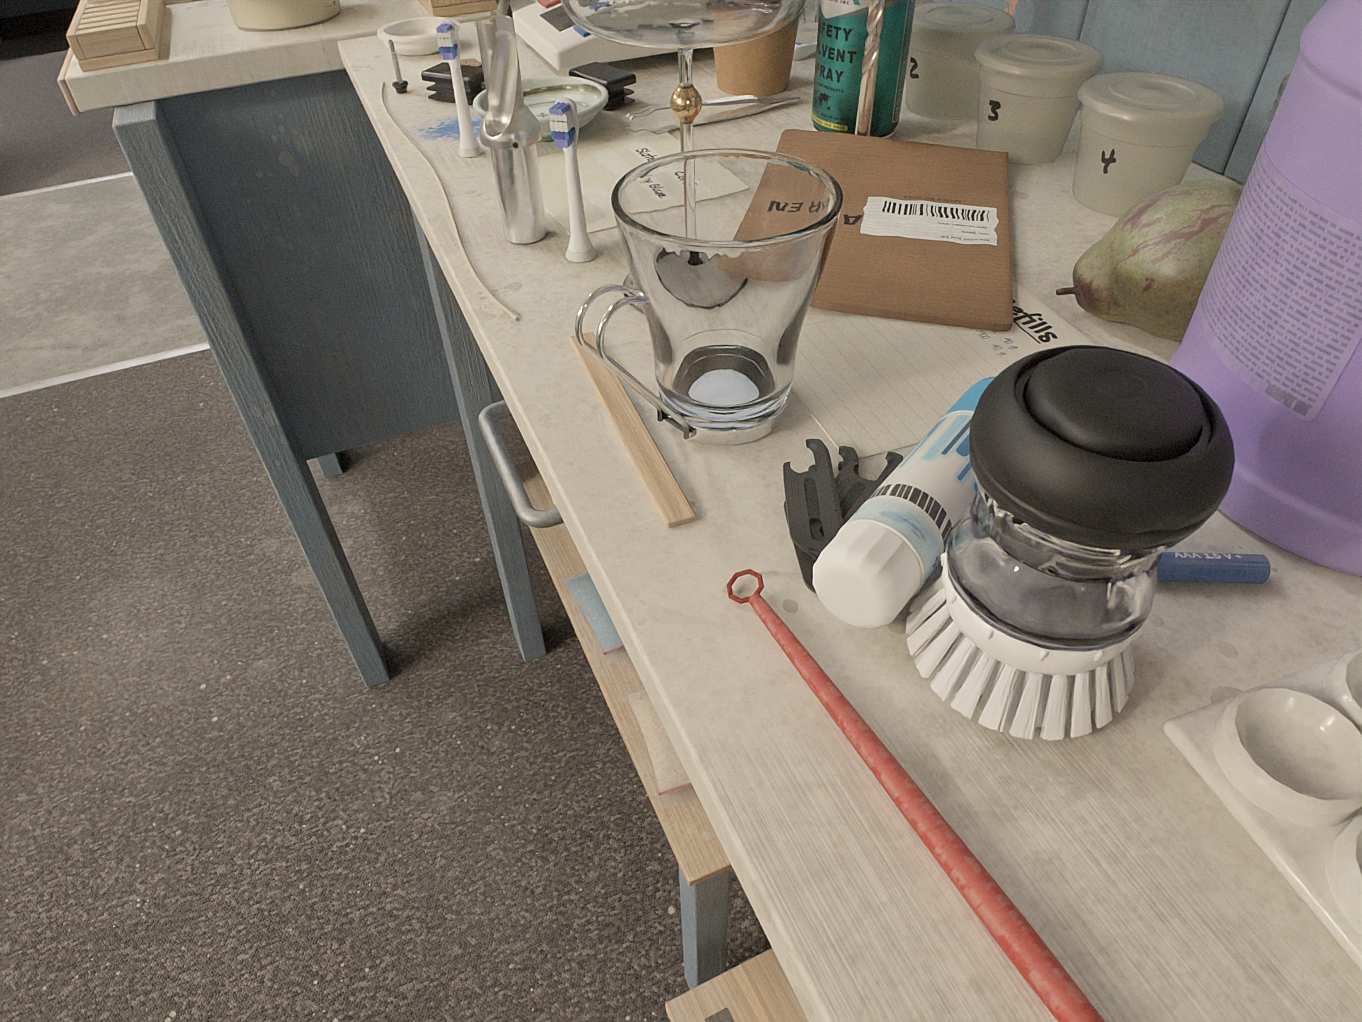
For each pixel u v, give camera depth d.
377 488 1.704
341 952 1.068
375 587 1.514
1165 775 0.246
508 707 1.329
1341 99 0.240
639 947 1.068
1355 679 0.256
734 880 1.127
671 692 0.271
